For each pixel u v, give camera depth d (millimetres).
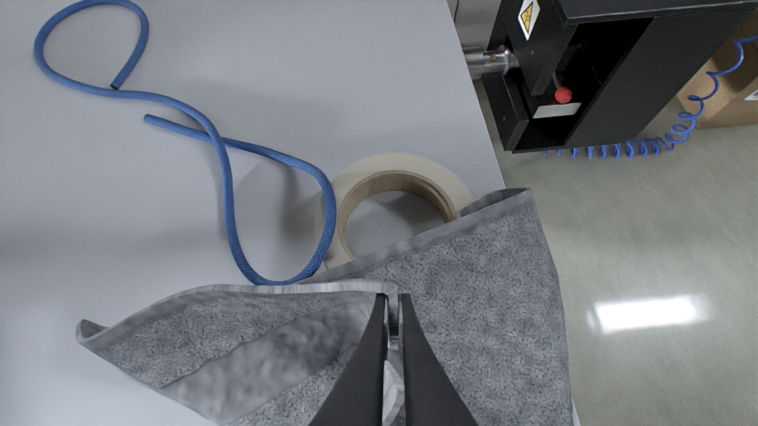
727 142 1315
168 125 331
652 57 744
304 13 403
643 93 834
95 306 269
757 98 1217
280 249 284
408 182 290
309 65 369
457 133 327
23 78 372
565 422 214
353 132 331
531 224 254
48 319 265
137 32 397
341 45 380
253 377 231
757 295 1081
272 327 229
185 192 308
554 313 237
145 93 348
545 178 1271
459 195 271
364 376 91
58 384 246
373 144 324
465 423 74
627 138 981
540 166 1293
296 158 306
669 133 1339
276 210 299
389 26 390
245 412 224
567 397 221
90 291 274
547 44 721
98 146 332
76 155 328
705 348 1022
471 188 303
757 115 1299
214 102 351
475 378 229
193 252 285
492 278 241
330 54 374
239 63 372
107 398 242
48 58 383
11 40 397
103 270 280
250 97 352
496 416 222
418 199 299
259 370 232
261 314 221
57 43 393
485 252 242
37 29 404
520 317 235
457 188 274
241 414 223
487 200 265
